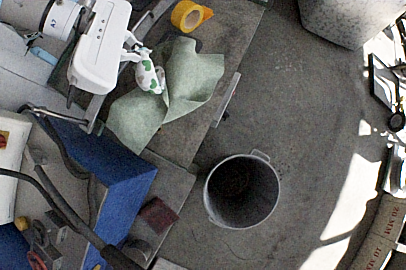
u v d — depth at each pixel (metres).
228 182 0.942
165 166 0.689
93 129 0.409
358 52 1.173
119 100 0.340
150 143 0.388
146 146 0.388
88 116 0.375
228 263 0.921
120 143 0.717
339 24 0.929
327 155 1.025
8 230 0.222
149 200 0.664
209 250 0.952
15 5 0.086
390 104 1.044
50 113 0.246
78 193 0.264
